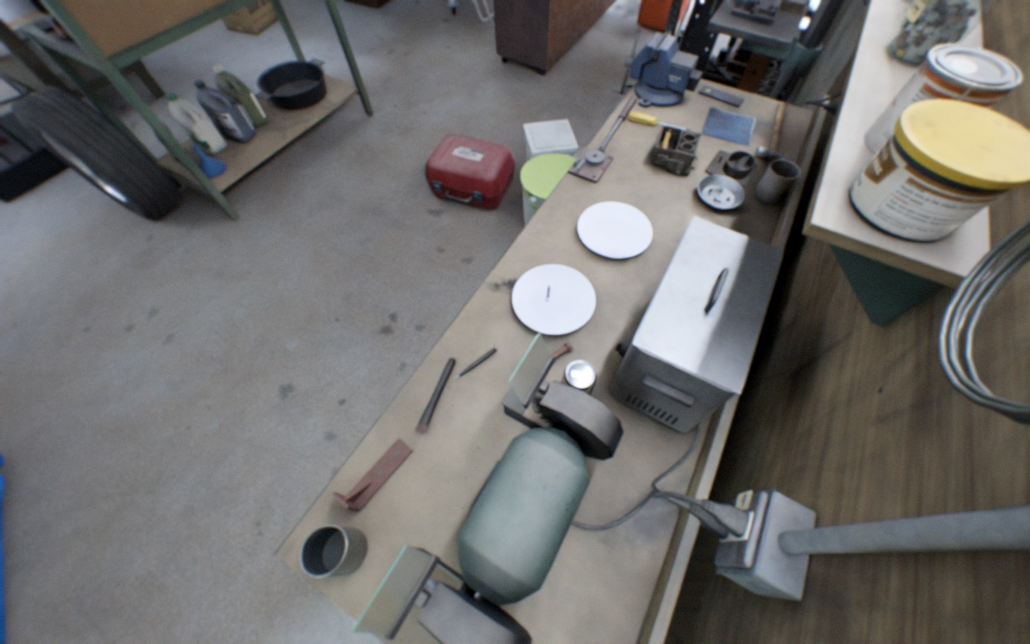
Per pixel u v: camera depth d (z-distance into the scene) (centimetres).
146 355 190.2
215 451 167.9
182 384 182.9
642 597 69.2
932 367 42.3
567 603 68.7
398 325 199.5
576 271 102.1
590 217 113.1
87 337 194.9
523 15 285.4
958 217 38.9
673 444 82.5
